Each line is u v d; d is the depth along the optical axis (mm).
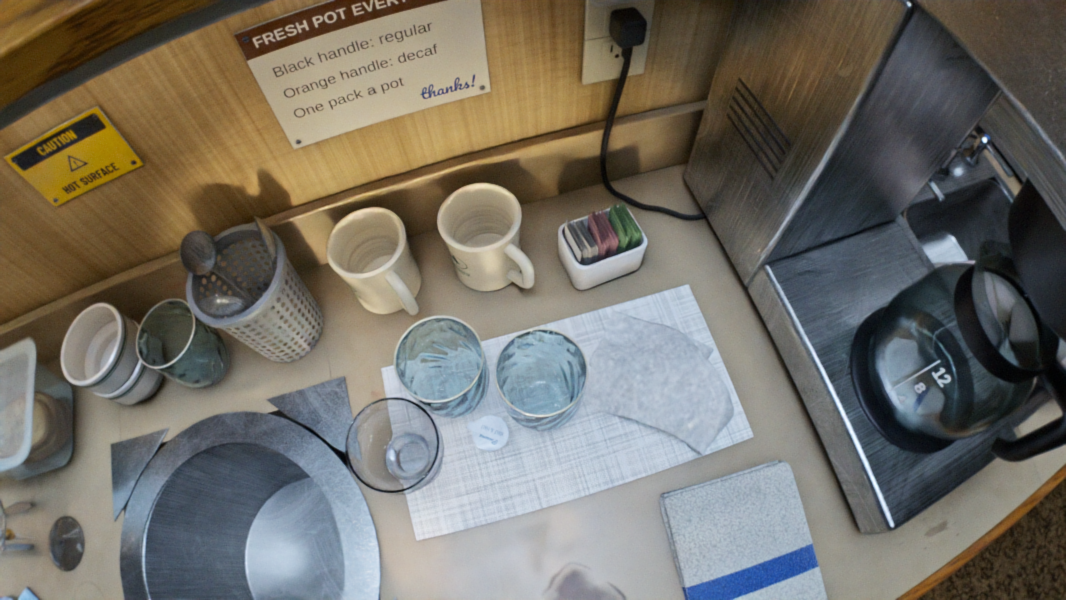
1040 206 232
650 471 497
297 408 532
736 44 436
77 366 473
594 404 527
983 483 465
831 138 361
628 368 522
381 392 542
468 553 467
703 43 513
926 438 426
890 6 258
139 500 477
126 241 473
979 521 446
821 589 421
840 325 488
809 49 347
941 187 657
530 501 487
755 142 465
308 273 611
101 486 485
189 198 464
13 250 404
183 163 426
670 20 474
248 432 517
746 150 485
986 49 205
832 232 514
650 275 599
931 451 419
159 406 533
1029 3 168
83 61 176
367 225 552
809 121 379
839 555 448
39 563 434
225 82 376
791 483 471
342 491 490
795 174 421
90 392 540
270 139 447
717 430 492
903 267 517
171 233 493
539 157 578
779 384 535
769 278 518
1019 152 212
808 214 453
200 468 530
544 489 492
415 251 620
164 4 175
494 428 495
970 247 763
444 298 591
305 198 531
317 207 531
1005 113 213
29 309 482
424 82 453
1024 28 177
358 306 589
